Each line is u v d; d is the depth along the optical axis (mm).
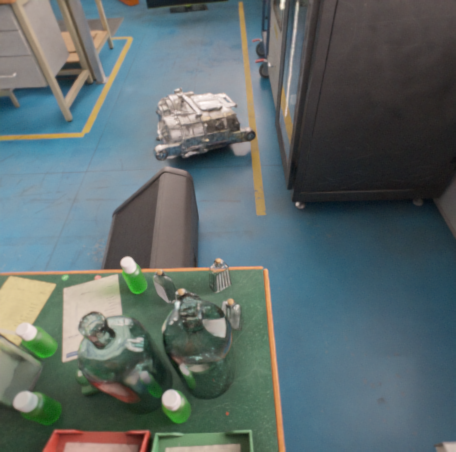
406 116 1257
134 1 3997
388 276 1421
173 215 1257
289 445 1037
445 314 1299
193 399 500
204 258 1520
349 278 1423
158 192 1342
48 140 2192
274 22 2032
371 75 1132
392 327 1273
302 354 1221
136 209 1432
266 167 1923
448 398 1106
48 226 1686
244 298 608
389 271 1437
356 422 1071
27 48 1916
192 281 636
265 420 478
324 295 1375
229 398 499
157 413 489
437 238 1544
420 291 1369
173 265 1114
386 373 1165
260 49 2865
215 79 2665
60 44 2284
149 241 1205
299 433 1057
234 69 2771
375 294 1368
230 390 506
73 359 546
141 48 3142
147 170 1946
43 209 1768
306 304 1351
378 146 1365
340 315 1314
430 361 1186
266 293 614
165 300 611
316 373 1175
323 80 1146
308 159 1418
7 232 1670
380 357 1202
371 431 1053
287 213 1682
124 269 569
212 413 487
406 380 1148
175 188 1355
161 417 486
